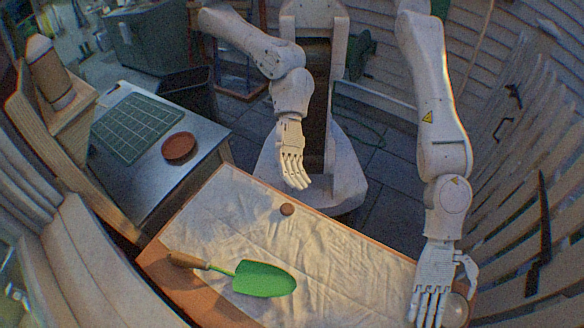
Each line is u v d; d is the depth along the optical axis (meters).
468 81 1.256
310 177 1.218
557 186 0.369
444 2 0.951
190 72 1.603
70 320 0.199
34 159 0.296
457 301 0.416
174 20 2.007
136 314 0.246
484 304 0.485
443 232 0.364
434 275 0.379
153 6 1.729
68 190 0.371
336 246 0.529
